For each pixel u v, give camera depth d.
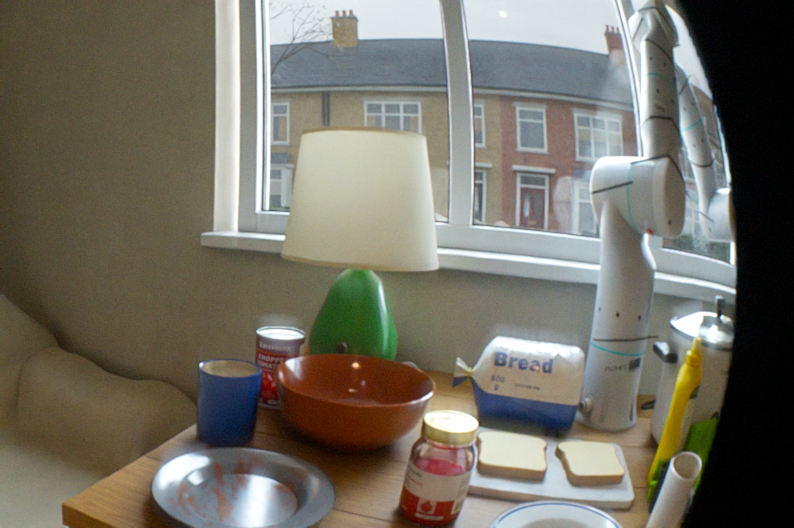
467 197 0.969
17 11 1.585
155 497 0.508
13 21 1.599
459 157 0.969
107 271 1.466
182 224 1.317
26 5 1.560
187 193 1.300
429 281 0.987
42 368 1.368
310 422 0.616
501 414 0.642
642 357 0.545
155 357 1.400
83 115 1.465
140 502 0.535
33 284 1.638
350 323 0.794
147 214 1.373
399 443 0.648
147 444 1.147
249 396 0.657
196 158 1.276
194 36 1.242
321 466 0.603
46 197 1.573
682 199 0.446
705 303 0.552
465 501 0.481
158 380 1.401
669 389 0.433
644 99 0.509
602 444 0.485
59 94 1.509
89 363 1.444
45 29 1.521
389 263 0.708
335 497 0.491
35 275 1.629
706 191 0.483
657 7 0.417
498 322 0.904
